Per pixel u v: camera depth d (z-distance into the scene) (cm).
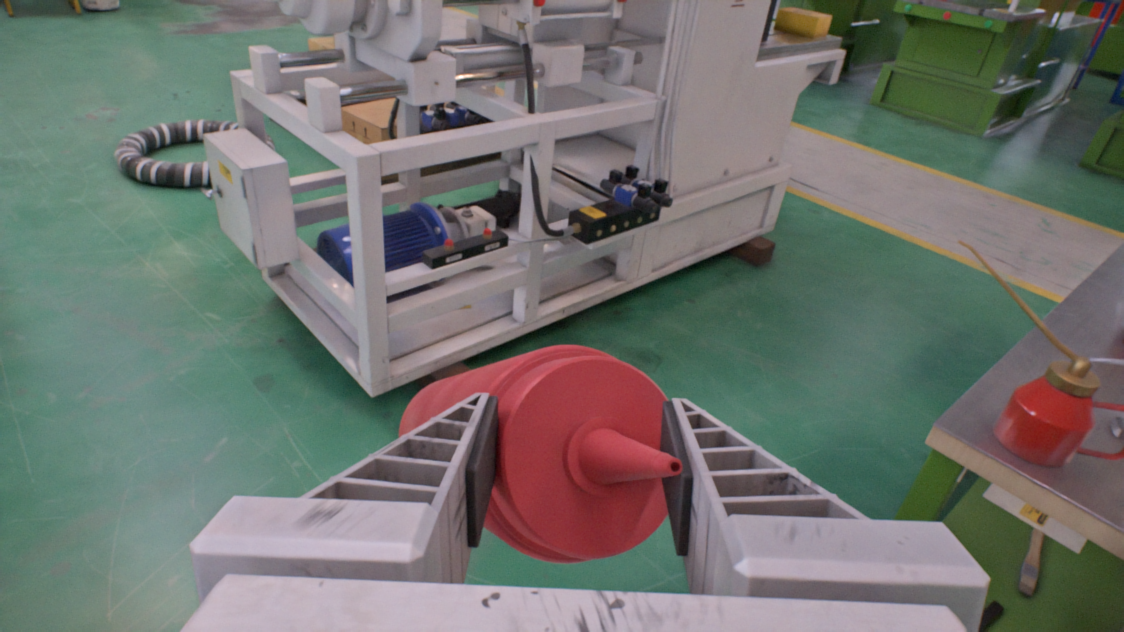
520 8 179.3
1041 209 380.7
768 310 262.9
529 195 194.1
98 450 175.0
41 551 149.5
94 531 154.9
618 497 15.2
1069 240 347.1
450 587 7.5
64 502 160.7
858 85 599.0
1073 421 76.0
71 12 571.0
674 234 254.2
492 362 220.3
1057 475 78.5
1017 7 470.4
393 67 177.7
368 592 7.5
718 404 212.4
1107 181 433.4
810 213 347.1
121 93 409.6
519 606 7.3
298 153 354.6
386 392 203.5
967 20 452.7
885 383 229.5
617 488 14.8
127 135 328.5
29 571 145.3
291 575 8.5
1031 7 475.3
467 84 182.9
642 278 250.5
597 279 245.8
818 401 218.1
